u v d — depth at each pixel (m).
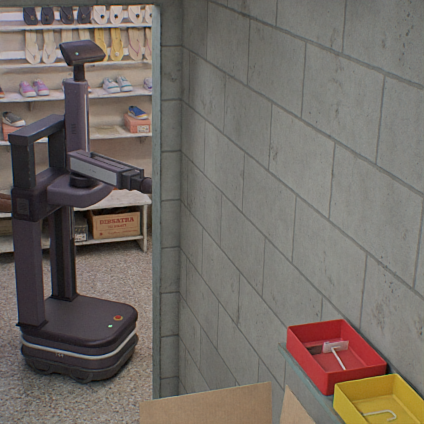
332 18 2.020
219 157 2.934
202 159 3.127
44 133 4.221
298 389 2.438
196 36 3.059
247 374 2.861
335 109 2.049
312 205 2.228
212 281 3.147
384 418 1.788
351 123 1.976
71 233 4.648
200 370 3.417
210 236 3.120
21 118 5.751
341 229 2.077
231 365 3.020
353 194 2.000
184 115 3.301
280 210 2.444
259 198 2.598
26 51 5.716
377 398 1.854
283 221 2.430
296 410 2.087
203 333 3.326
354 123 1.962
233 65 2.712
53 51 5.740
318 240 2.212
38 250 4.330
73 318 4.564
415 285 1.769
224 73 2.803
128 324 4.537
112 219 5.925
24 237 4.277
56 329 4.448
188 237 3.406
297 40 2.223
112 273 5.735
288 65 2.294
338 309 2.135
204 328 3.306
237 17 2.637
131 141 6.247
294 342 1.998
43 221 6.255
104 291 5.479
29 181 4.165
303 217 2.292
